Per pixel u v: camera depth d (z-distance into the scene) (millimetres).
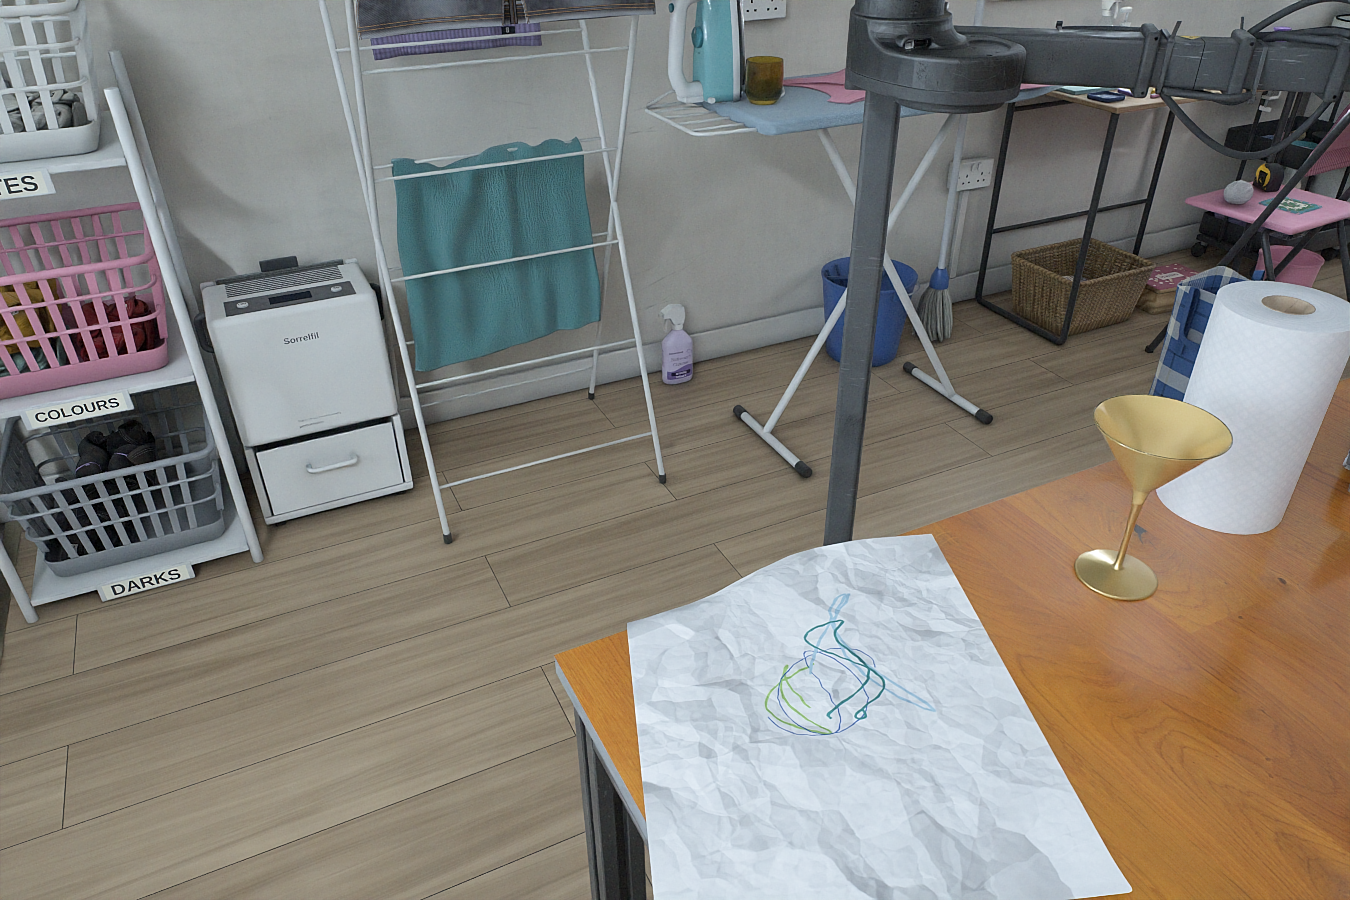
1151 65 899
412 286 2099
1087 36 910
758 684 815
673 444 2509
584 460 2447
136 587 2009
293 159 2146
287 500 2177
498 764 1635
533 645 1879
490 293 2203
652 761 747
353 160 2204
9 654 1871
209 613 1967
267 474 2125
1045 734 767
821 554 967
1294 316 893
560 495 2316
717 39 1920
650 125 2484
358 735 1692
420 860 1481
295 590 2026
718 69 1945
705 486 2343
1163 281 3179
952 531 996
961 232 3126
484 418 2633
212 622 1944
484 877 1455
